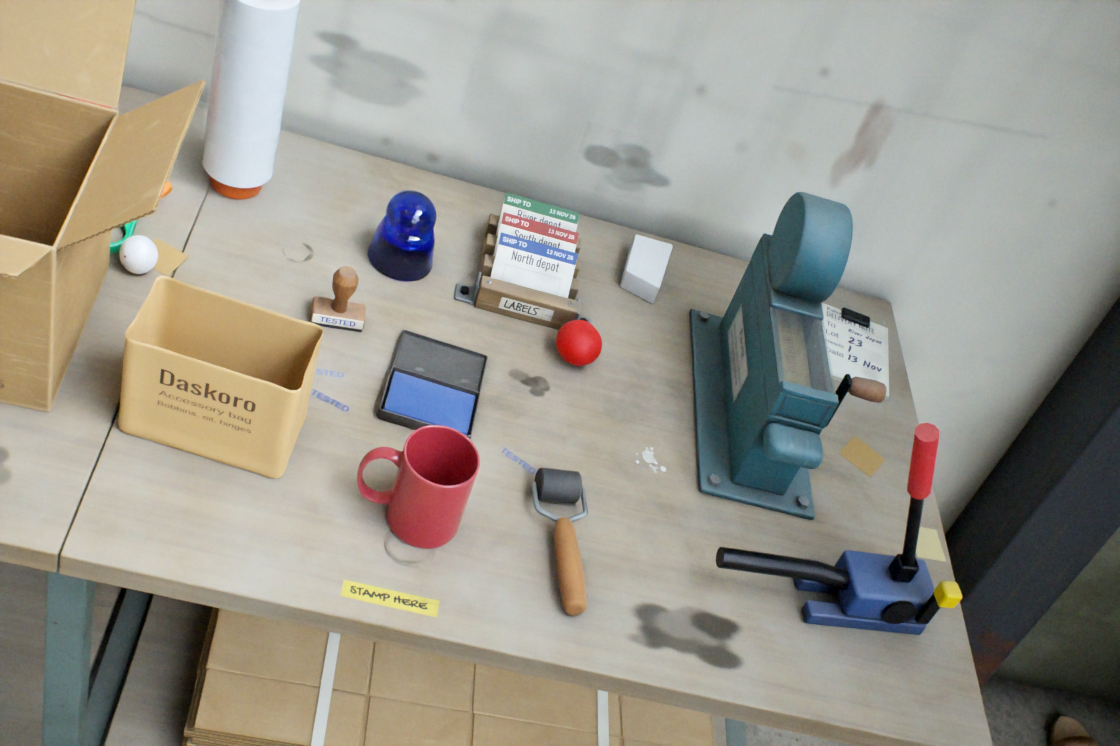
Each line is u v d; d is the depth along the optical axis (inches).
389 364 59.39
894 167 70.08
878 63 66.05
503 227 65.53
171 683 70.12
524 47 66.18
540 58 66.56
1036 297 75.54
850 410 67.28
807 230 58.85
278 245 62.81
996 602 84.60
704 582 55.89
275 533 50.89
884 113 67.93
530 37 65.80
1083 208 71.37
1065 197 70.94
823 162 70.04
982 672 89.63
